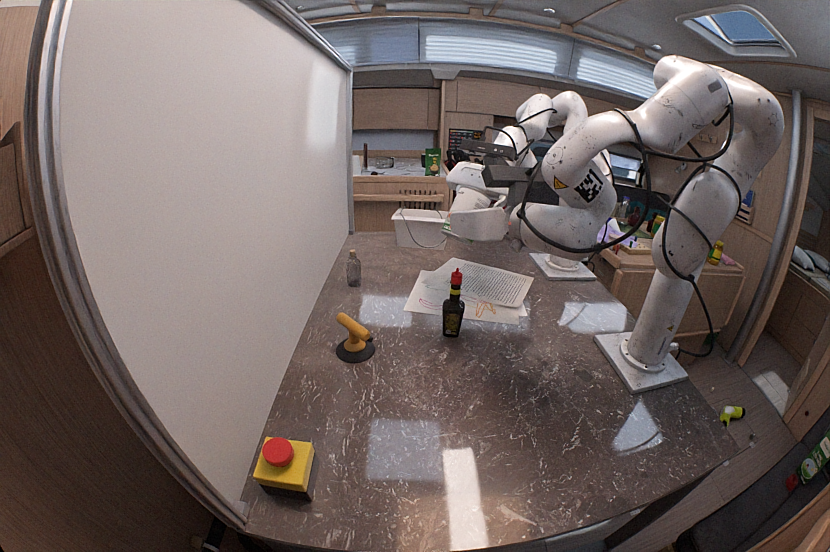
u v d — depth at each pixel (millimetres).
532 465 383
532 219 446
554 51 1656
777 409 924
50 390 166
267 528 273
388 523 307
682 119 277
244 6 268
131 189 174
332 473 369
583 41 1556
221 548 439
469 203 641
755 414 981
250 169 397
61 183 90
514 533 288
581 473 358
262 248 459
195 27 196
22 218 105
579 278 922
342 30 1636
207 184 293
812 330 1071
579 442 411
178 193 242
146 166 188
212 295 316
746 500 345
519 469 379
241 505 281
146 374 191
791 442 665
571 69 1736
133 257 184
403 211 1164
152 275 210
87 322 118
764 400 1040
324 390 514
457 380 552
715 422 376
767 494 311
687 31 859
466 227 508
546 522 297
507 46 1686
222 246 338
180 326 251
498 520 308
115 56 112
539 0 1150
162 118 195
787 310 1432
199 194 280
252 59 336
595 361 585
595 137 331
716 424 371
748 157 274
